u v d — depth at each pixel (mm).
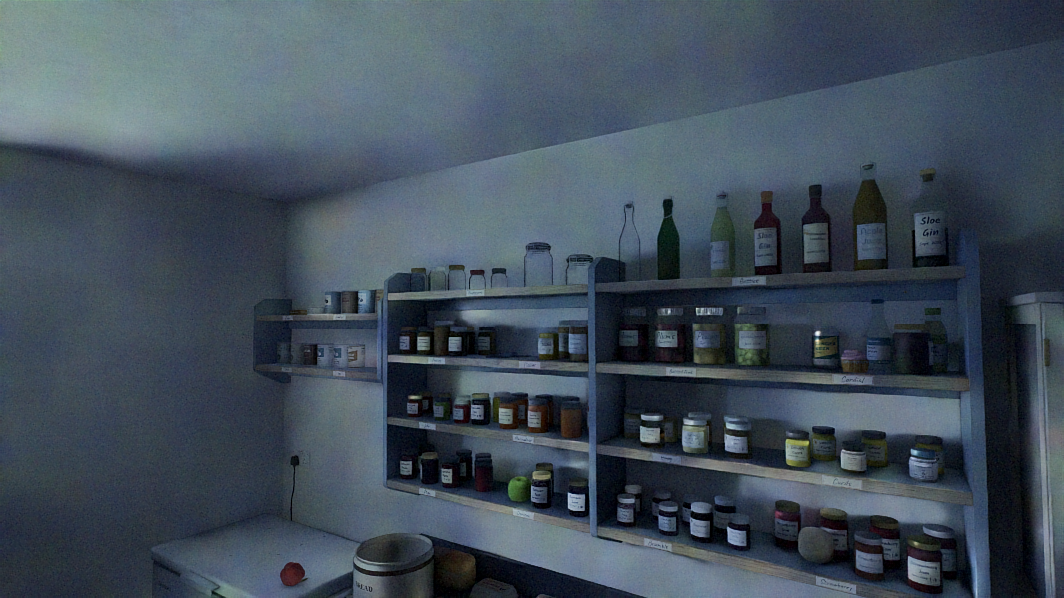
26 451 2102
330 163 2304
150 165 2321
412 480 2190
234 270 2786
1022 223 1339
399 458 2263
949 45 1340
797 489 1594
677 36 1293
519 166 2172
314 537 2509
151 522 2449
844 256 1545
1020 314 1187
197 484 2614
